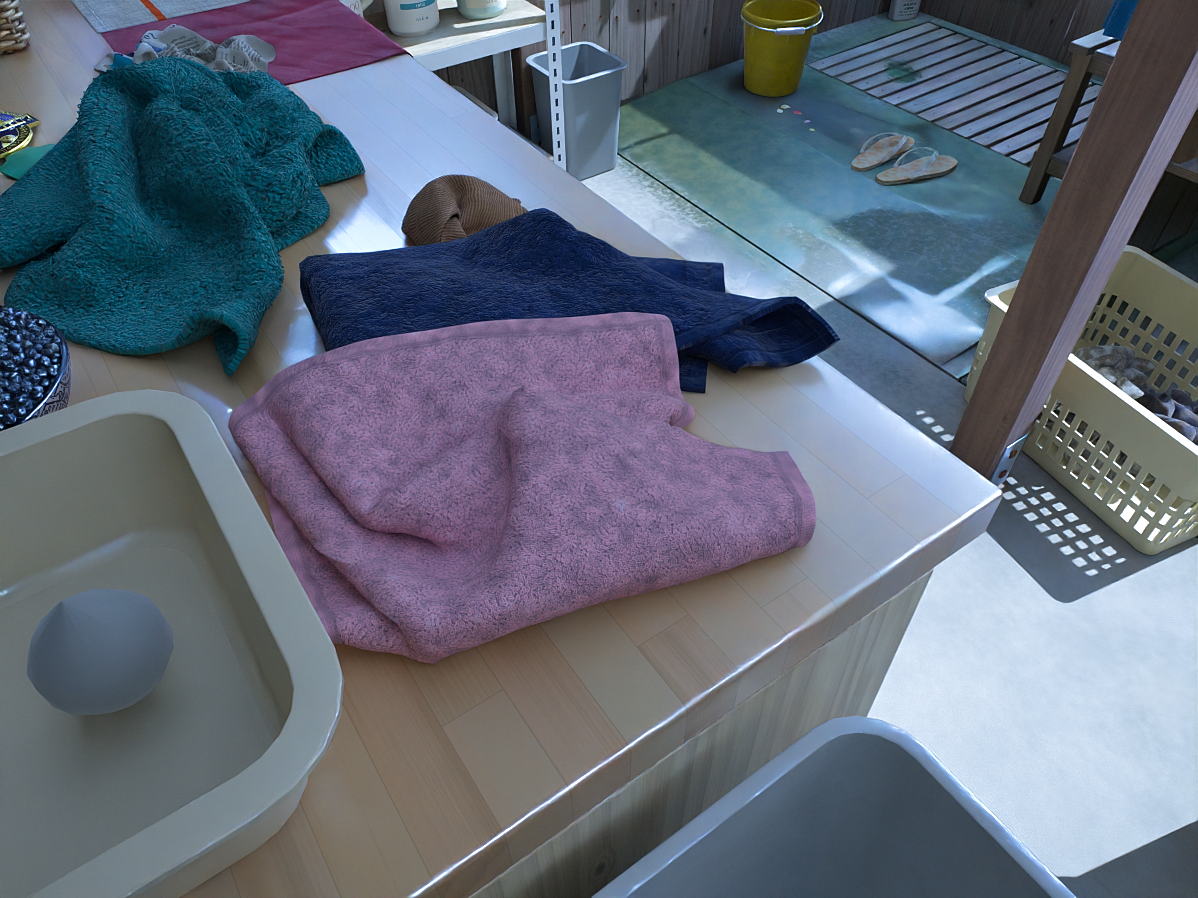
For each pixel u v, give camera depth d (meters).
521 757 0.337
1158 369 1.753
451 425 0.427
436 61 1.965
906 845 0.409
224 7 0.913
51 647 0.306
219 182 0.546
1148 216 1.881
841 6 3.088
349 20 0.878
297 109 0.674
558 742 0.341
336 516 0.399
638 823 0.405
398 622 0.345
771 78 2.698
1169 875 1.162
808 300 2.066
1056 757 1.273
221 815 0.255
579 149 2.406
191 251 0.575
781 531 0.391
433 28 2.017
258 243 0.540
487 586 0.349
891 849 0.422
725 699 0.370
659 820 0.422
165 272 0.561
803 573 0.397
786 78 2.701
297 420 0.423
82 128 0.567
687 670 0.363
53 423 0.373
